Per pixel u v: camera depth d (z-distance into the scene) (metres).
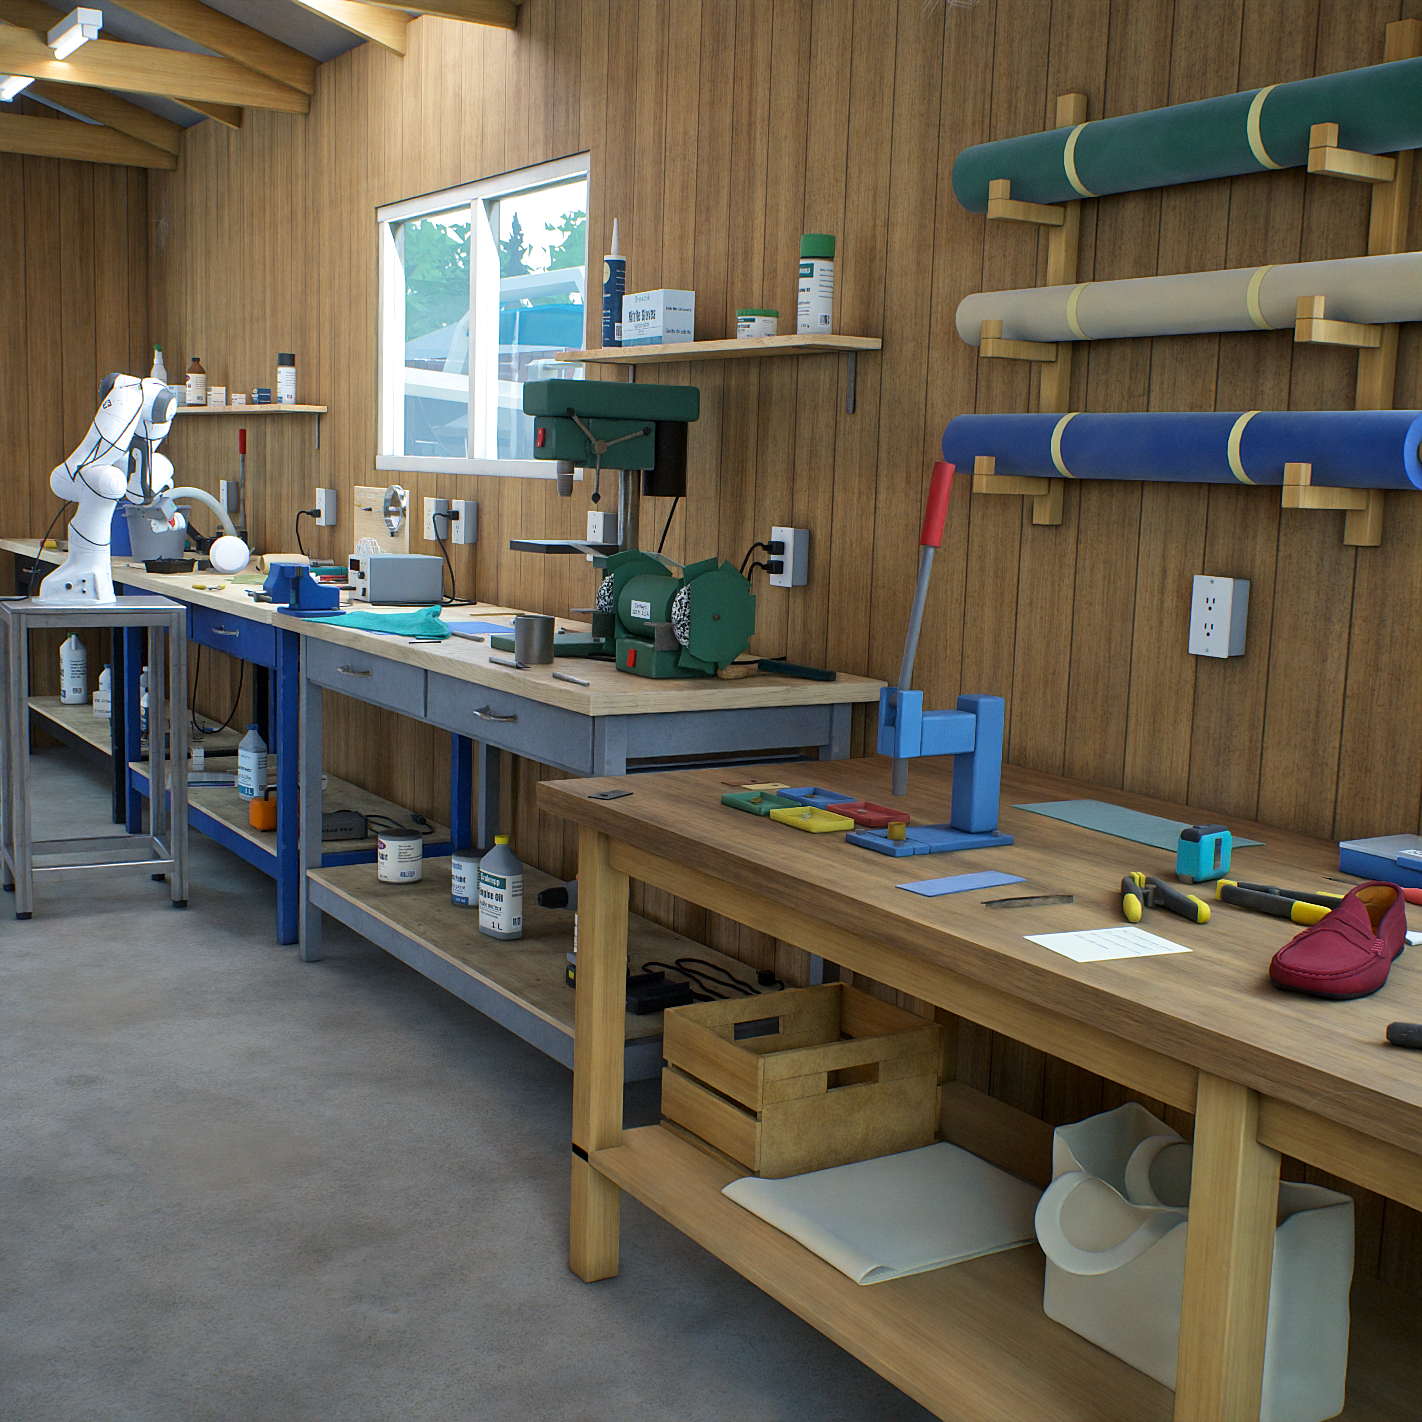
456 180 5.026
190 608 5.342
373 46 5.488
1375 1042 1.644
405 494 5.129
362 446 5.717
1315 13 2.558
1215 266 2.734
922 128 3.304
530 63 4.614
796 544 3.653
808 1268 2.457
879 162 3.416
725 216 3.876
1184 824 2.642
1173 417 2.673
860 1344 2.249
